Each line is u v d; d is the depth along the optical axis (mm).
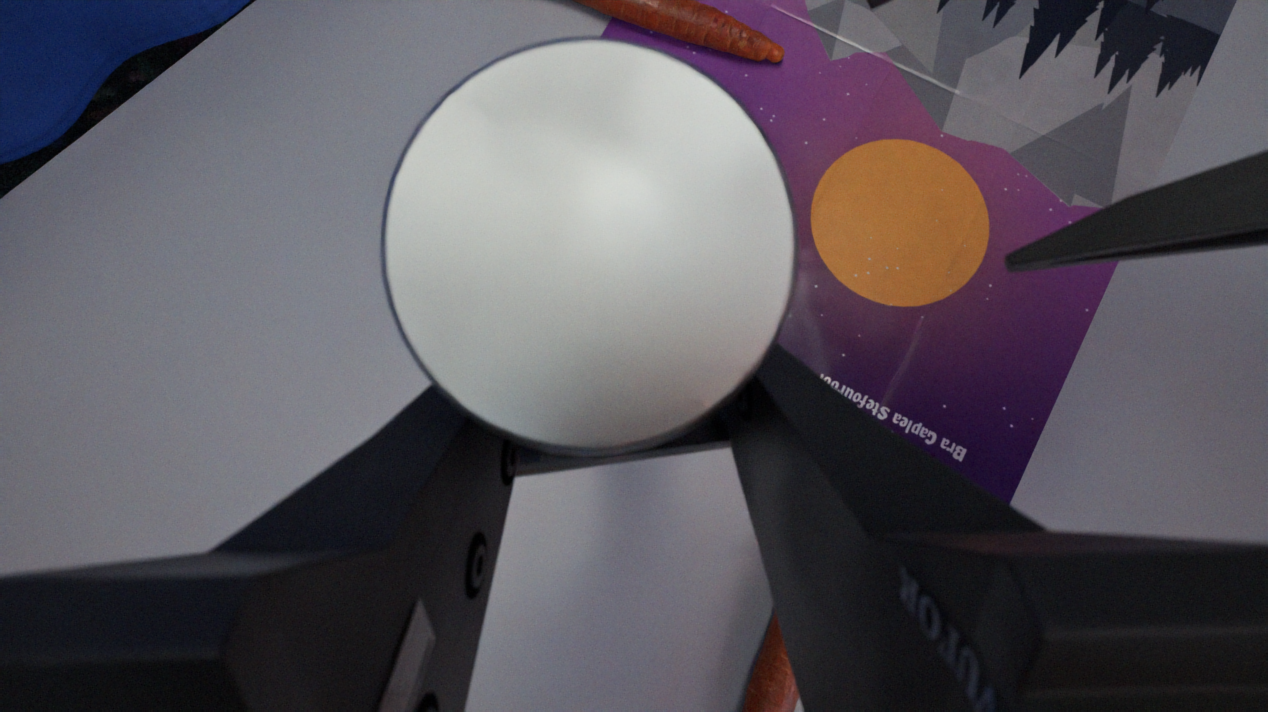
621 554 386
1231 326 405
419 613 82
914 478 81
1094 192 420
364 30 447
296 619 58
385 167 429
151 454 399
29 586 52
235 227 423
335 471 85
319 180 428
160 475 397
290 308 414
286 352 409
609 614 380
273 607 55
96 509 394
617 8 430
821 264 414
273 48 445
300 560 62
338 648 65
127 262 420
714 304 76
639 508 390
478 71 76
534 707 372
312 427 401
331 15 449
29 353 411
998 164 424
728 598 381
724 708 371
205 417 403
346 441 399
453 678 96
